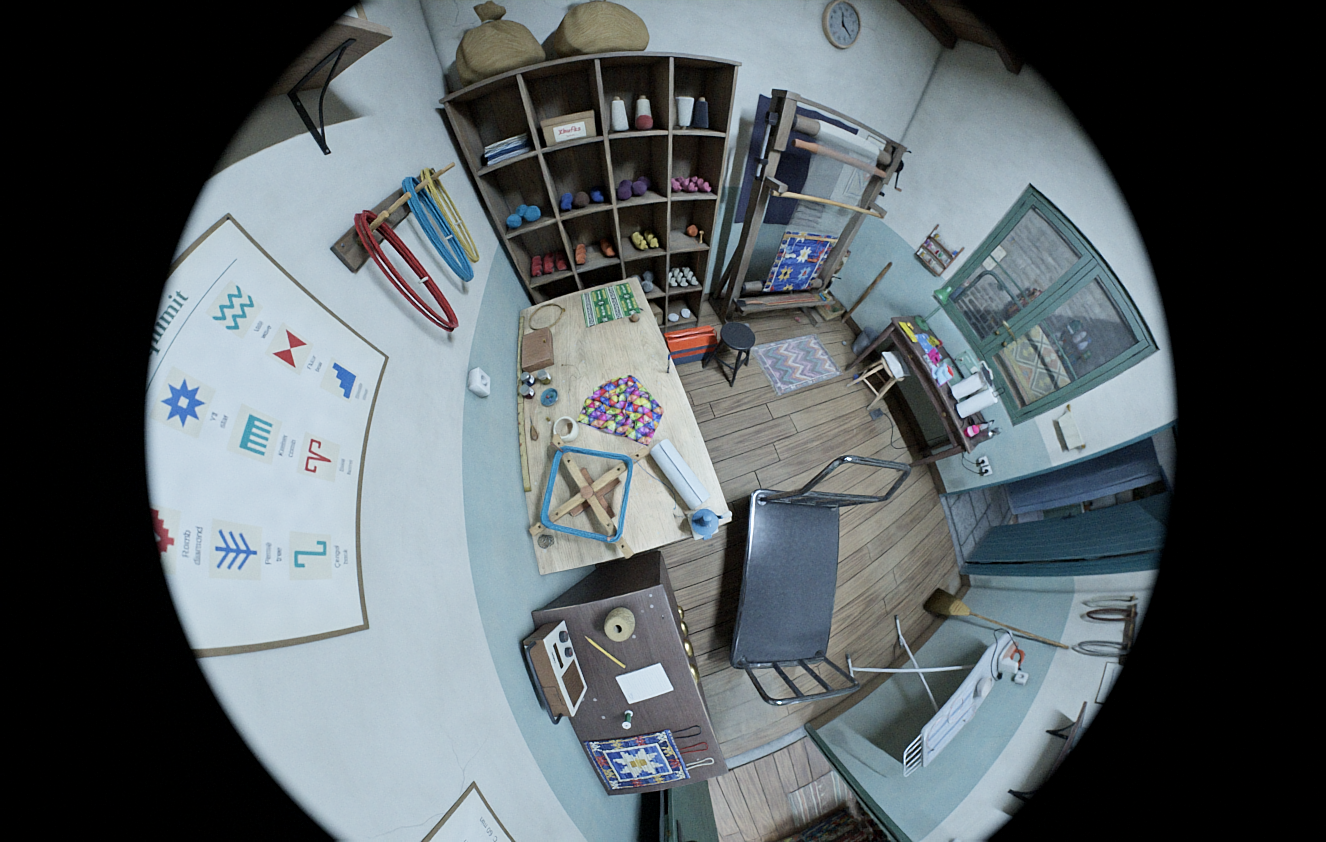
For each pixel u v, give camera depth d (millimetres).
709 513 674
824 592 1092
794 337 2126
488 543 533
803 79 492
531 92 462
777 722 961
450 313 482
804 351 2062
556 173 903
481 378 677
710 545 1486
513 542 651
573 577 986
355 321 234
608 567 1275
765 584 1135
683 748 408
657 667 523
